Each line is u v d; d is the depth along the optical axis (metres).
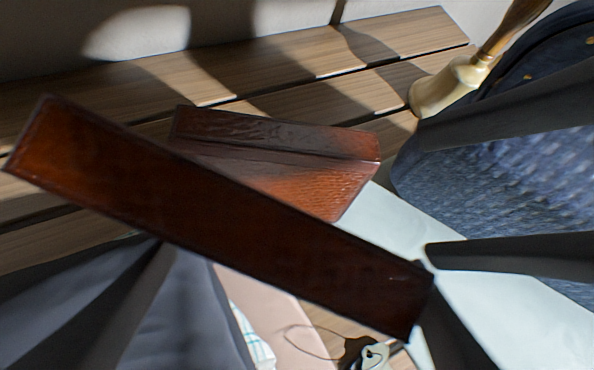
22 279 0.189
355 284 0.098
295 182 0.221
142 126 0.292
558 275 0.081
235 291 0.245
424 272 0.102
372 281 0.099
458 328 0.093
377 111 0.351
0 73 0.281
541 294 0.290
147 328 0.189
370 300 0.099
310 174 0.211
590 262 0.070
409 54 0.402
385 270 0.100
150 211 0.089
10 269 0.225
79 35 0.282
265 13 0.346
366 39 0.399
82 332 0.077
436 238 0.295
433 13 0.449
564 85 0.091
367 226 0.288
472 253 0.082
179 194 0.090
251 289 0.247
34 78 0.294
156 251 0.108
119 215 0.088
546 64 0.168
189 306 0.191
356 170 0.206
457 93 0.327
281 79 0.346
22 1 0.243
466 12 0.508
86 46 0.293
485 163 0.213
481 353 0.086
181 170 0.091
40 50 0.279
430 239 0.293
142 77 0.315
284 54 0.363
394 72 0.382
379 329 0.099
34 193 0.250
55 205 0.249
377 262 0.100
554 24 0.163
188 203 0.091
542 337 0.272
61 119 0.086
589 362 0.270
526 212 0.230
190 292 0.193
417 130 0.111
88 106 0.291
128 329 0.092
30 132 0.085
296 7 0.357
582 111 0.095
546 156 0.196
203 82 0.326
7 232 0.247
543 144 0.194
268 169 0.207
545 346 0.269
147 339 0.188
